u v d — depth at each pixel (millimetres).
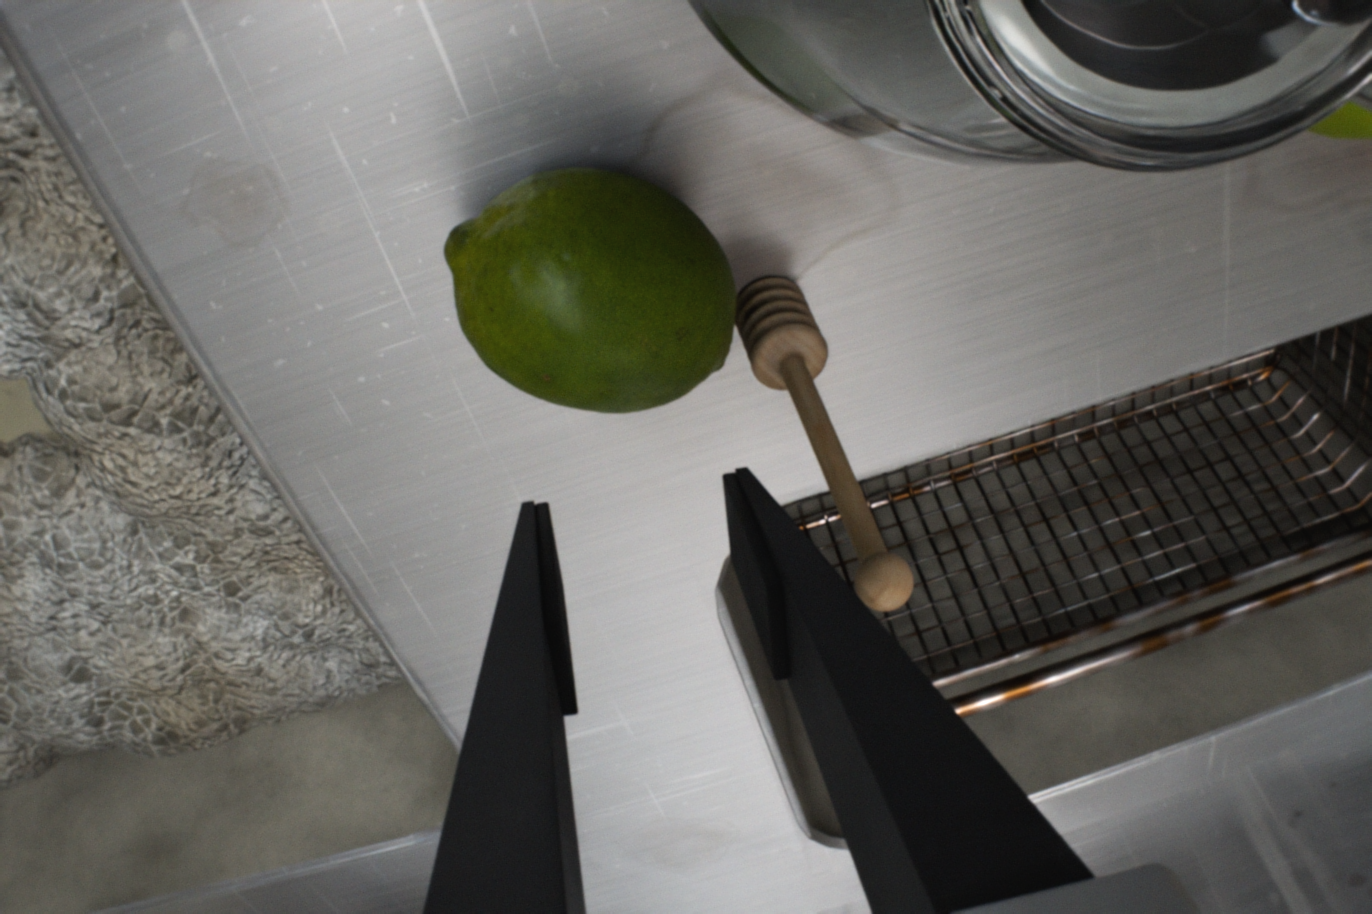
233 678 504
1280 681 532
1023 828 99
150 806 512
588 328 259
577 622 401
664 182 302
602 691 426
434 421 338
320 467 342
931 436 373
